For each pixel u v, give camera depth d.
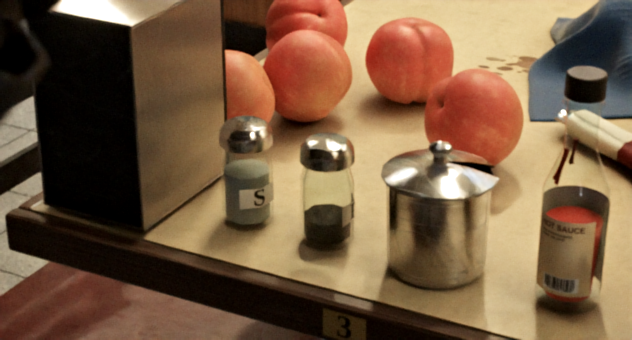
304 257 1.000
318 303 0.949
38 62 0.273
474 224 0.939
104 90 0.994
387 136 1.198
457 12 1.503
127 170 1.014
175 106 1.033
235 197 1.030
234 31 3.392
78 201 1.051
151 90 0.998
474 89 1.089
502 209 1.069
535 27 1.457
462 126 1.087
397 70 1.226
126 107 0.990
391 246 0.965
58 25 0.992
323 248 1.013
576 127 1.168
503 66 1.350
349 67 1.210
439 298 0.946
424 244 0.940
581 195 0.934
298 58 1.176
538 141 1.187
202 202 1.083
